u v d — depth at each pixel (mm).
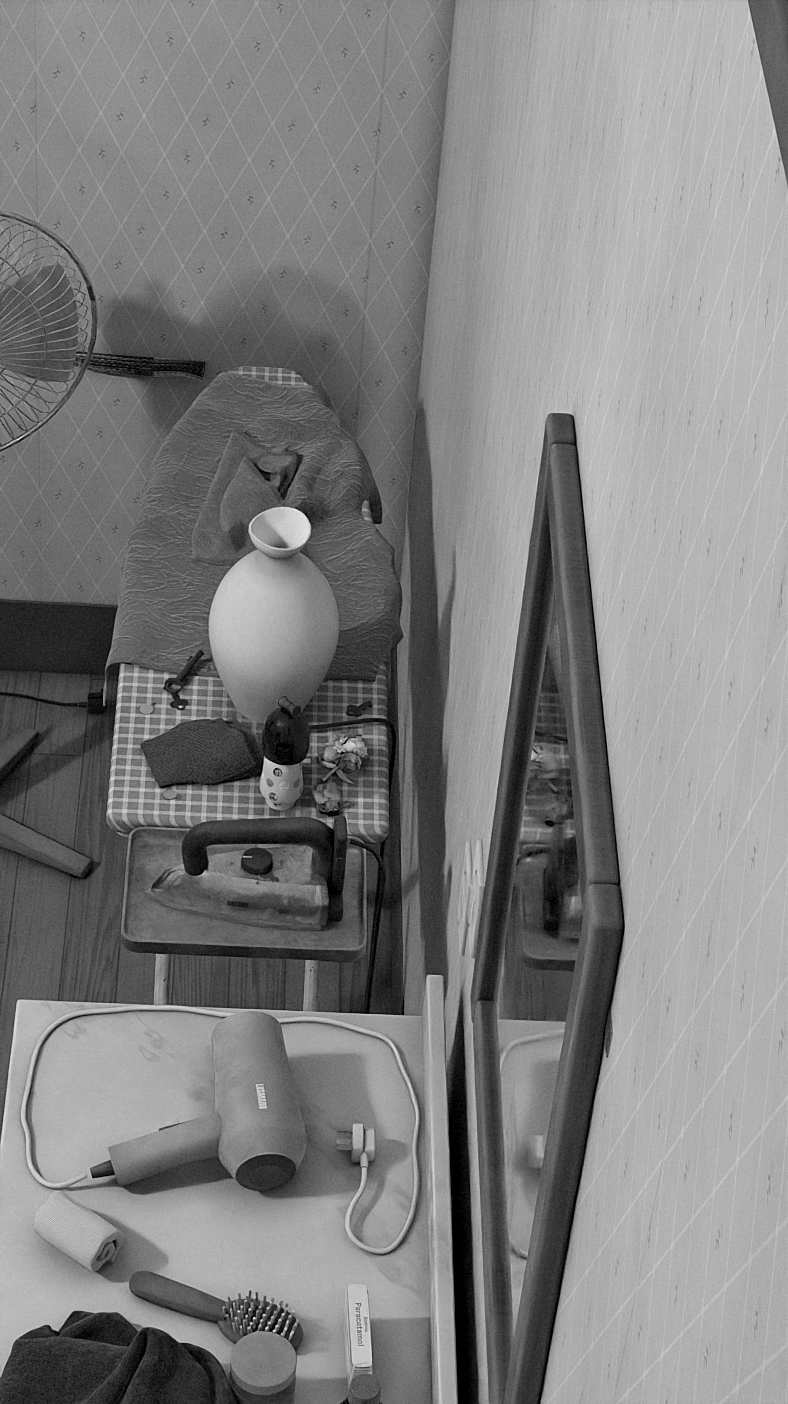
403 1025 3394
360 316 4666
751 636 1608
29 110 4411
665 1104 1834
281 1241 3144
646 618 2018
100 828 4861
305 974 4218
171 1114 3265
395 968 4572
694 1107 1724
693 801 1780
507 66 3348
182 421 4241
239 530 4049
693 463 1842
